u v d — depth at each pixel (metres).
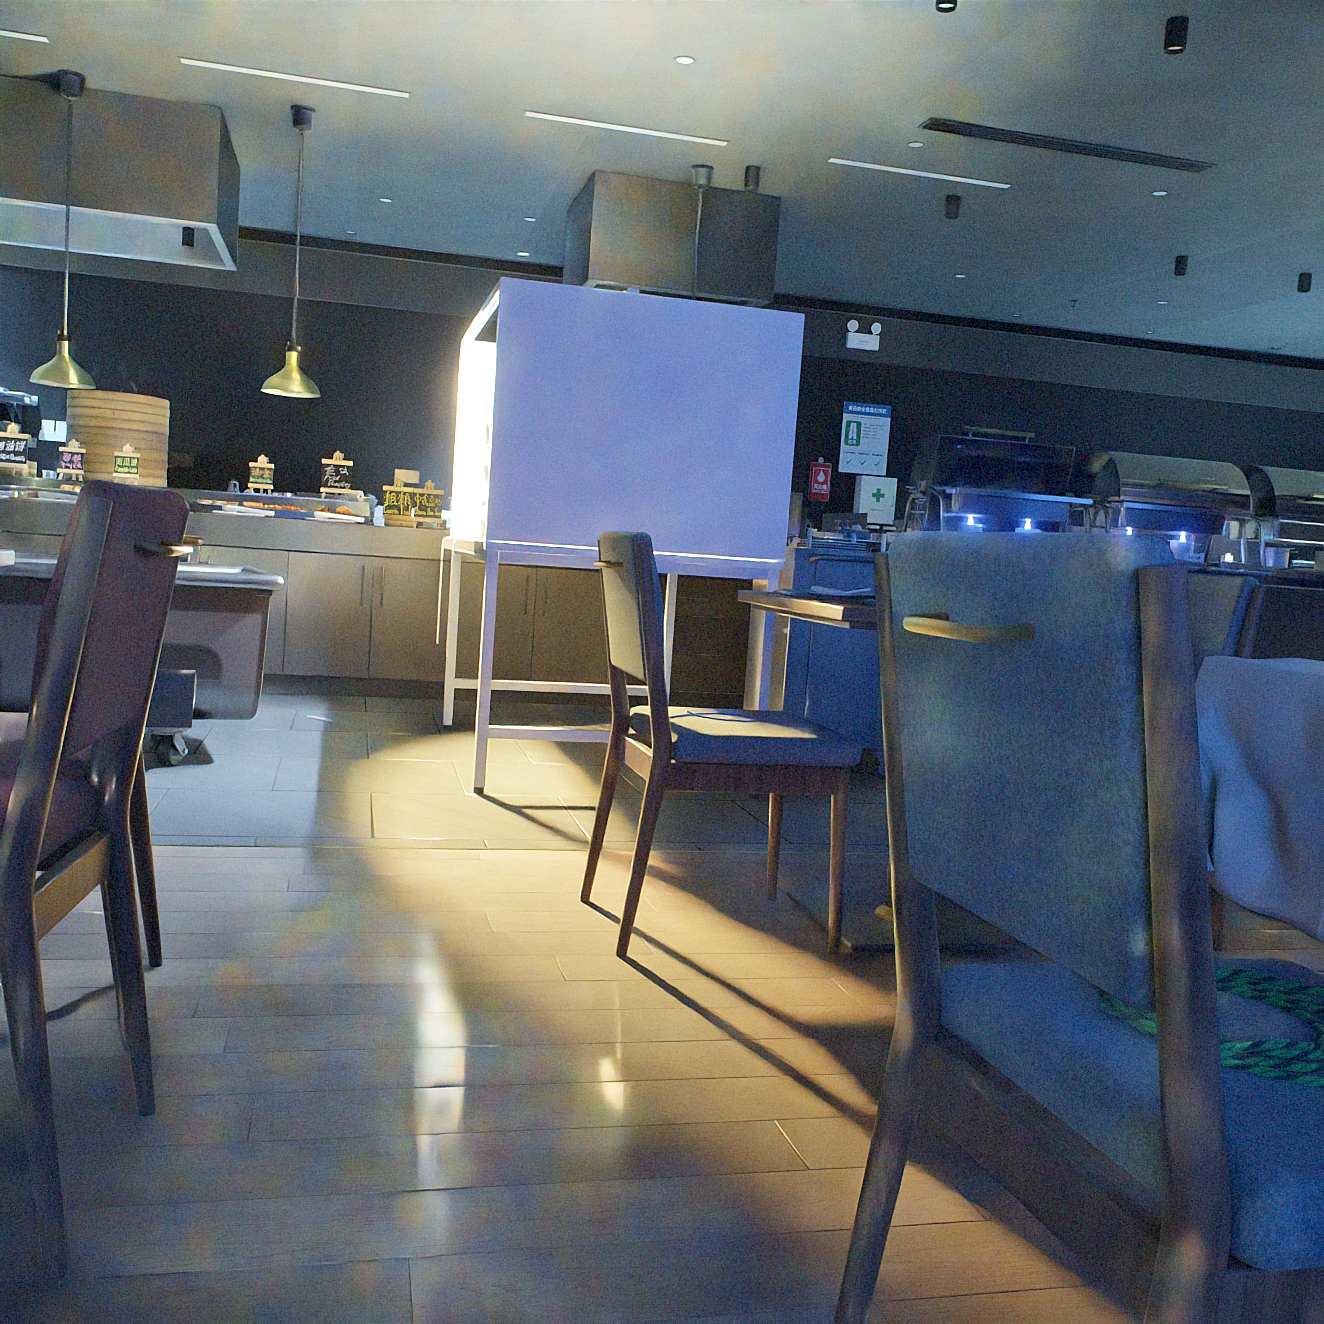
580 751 5.081
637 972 2.491
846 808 2.669
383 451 9.162
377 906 2.804
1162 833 0.765
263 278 8.811
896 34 4.826
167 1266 1.411
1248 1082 0.954
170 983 2.259
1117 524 5.227
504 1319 1.358
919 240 7.844
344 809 3.745
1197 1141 0.780
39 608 3.928
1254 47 4.721
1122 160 6.042
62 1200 1.381
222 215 6.545
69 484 6.307
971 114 5.615
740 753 2.581
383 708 5.897
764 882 3.246
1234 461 10.815
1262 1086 0.948
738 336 4.141
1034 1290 1.485
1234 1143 0.847
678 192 6.963
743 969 2.555
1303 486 5.361
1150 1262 0.841
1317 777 1.218
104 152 6.151
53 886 1.467
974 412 10.210
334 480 6.651
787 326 4.178
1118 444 10.541
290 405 8.980
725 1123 1.861
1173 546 5.394
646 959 2.574
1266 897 1.293
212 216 6.293
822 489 9.930
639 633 2.571
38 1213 1.364
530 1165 1.695
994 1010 1.095
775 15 4.732
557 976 2.437
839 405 9.936
